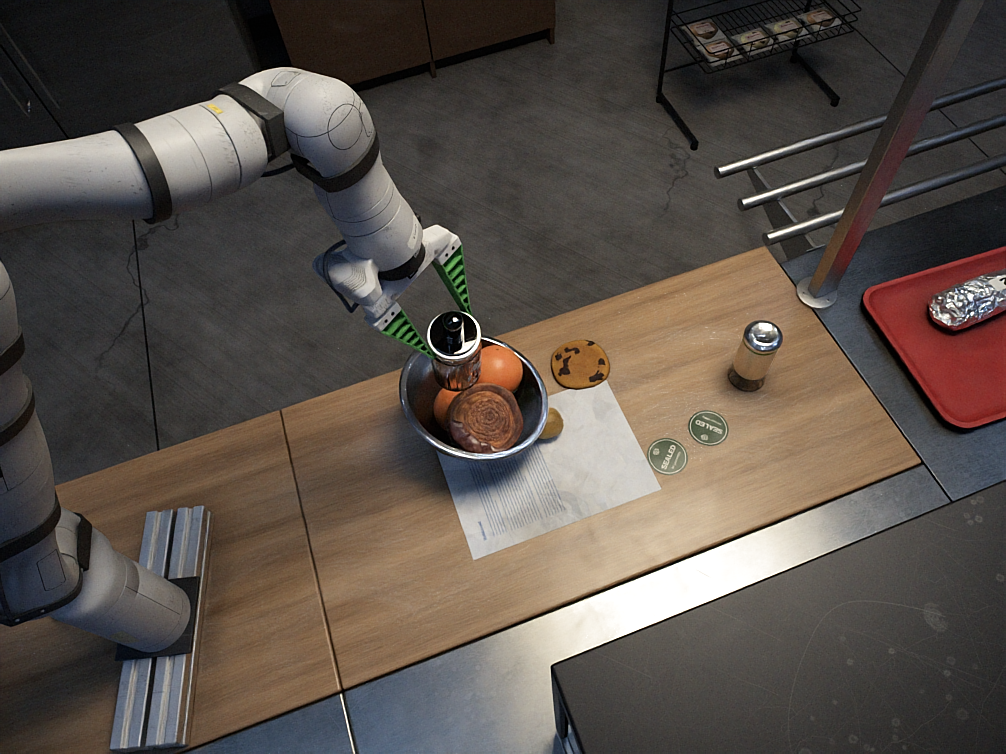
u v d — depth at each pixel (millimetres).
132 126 511
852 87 2743
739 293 1262
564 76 2880
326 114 581
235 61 2439
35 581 682
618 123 2720
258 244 2523
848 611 507
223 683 984
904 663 488
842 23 2471
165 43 2311
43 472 598
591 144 2671
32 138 2406
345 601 1031
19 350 485
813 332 1211
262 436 1177
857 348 1190
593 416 1156
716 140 2641
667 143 2649
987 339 1179
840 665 490
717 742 471
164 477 1150
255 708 965
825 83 2706
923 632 497
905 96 894
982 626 496
